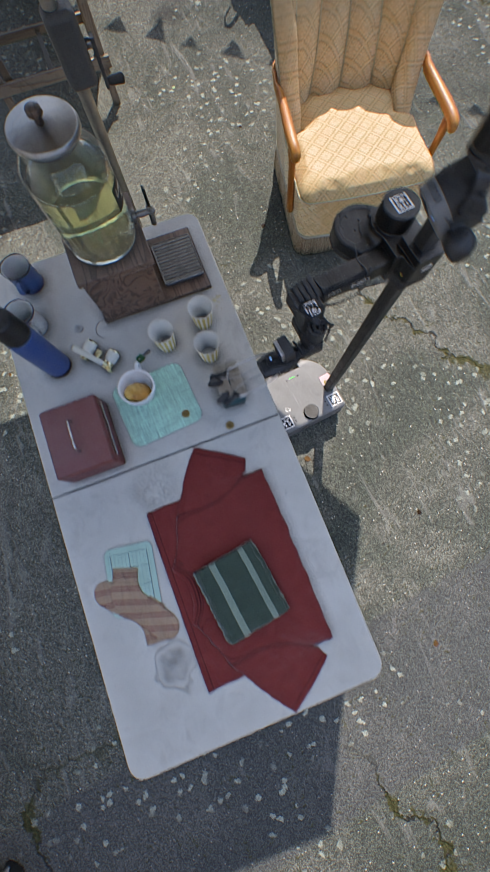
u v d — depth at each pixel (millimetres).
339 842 1431
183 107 2100
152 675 873
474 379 1797
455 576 1621
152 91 2121
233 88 2128
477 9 2255
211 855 1420
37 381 1011
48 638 1564
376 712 1518
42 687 1528
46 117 626
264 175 2016
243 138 2062
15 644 1559
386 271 795
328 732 1503
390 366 1807
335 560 925
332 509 1674
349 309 1865
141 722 854
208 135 2064
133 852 1421
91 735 1496
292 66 1449
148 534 935
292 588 884
